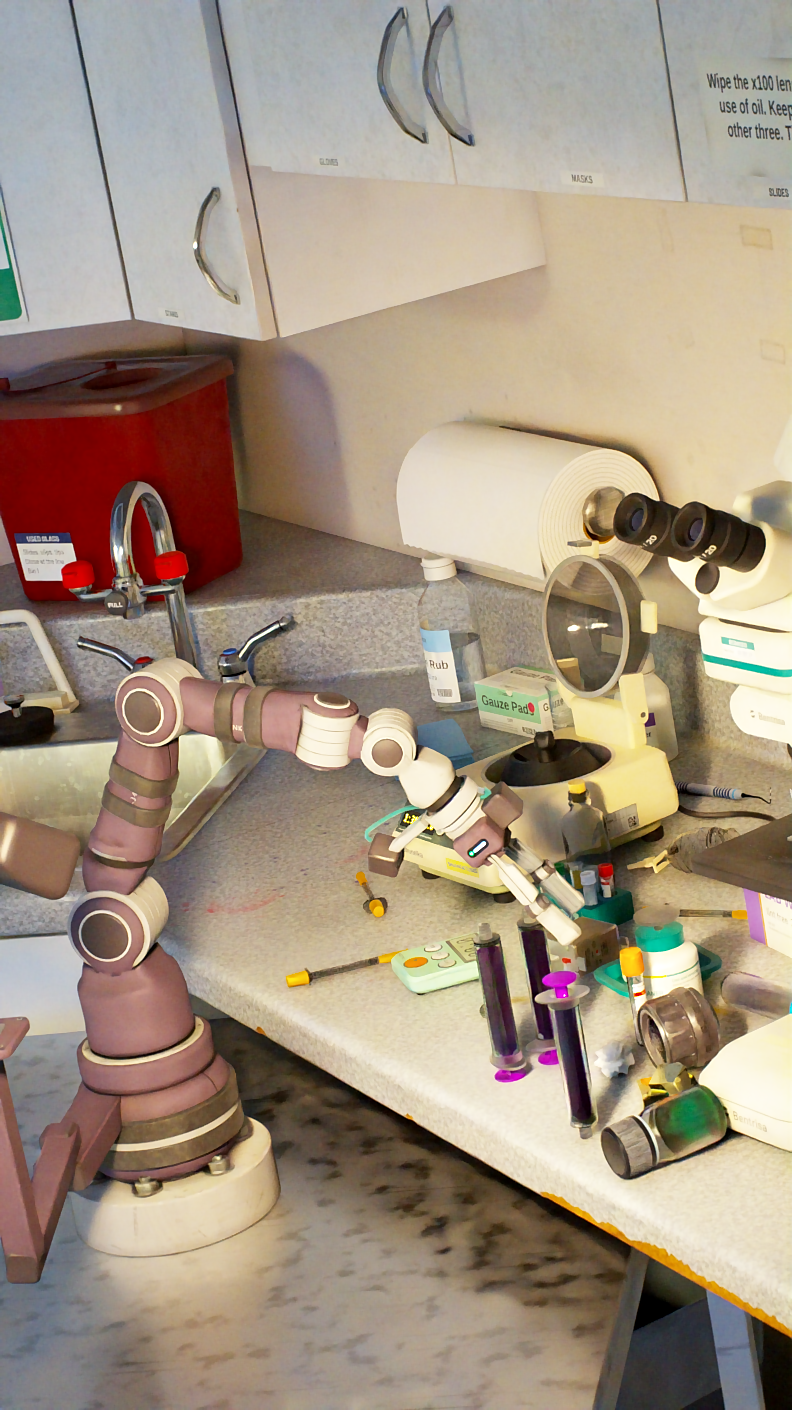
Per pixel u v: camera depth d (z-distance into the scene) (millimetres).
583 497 3135
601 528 3130
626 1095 2457
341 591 3616
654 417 3175
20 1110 2922
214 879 3083
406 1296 2452
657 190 2457
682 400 3122
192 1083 2597
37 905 3130
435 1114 2529
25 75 3326
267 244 3114
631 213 3106
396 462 3678
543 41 2537
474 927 2845
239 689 2484
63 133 3336
